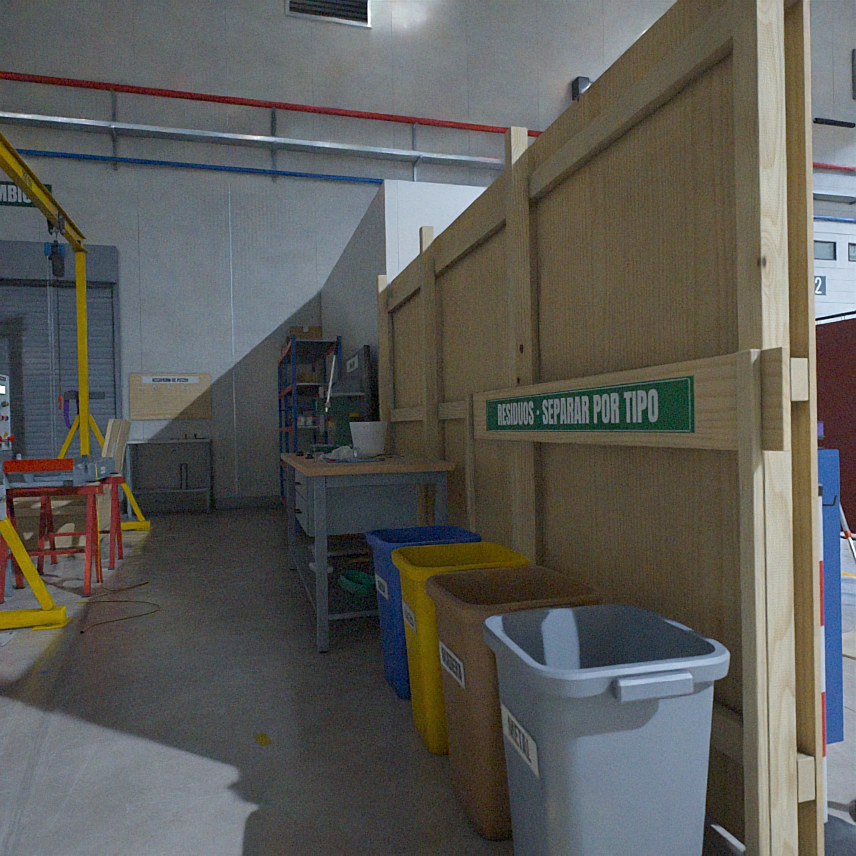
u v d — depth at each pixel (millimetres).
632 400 1712
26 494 4312
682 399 1518
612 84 2077
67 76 8285
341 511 3197
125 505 8469
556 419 2125
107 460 5183
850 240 11622
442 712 2086
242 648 3176
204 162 8734
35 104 8188
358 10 9263
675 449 1816
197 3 8708
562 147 2305
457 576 1952
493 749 1634
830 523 1876
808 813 1412
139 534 6766
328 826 1744
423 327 3826
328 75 9182
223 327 8802
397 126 9453
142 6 8524
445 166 9651
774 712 1364
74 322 8282
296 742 2214
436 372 3830
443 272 3790
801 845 1431
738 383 1313
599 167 2161
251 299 8901
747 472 1295
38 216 8198
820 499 1590
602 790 1200
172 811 1827
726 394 1381
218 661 3004
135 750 2182
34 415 8149
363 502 3226
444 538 2887
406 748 2157
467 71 9749
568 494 2416
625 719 1201
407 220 5164
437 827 1729
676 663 1197
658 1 10635
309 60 9110
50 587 4518
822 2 11545
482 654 1616
